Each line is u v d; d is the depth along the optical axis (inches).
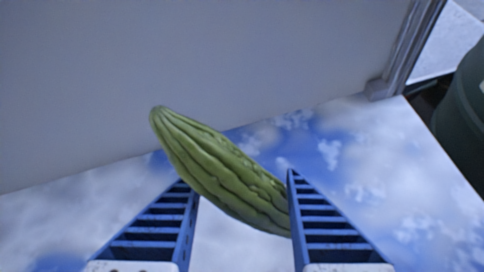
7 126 14.41
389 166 17.48
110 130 16.72
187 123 5.48
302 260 5.10
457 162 30.72
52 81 13.10
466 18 41.16
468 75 27.24
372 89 19.41
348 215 16.12
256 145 19.04
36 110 14.11
